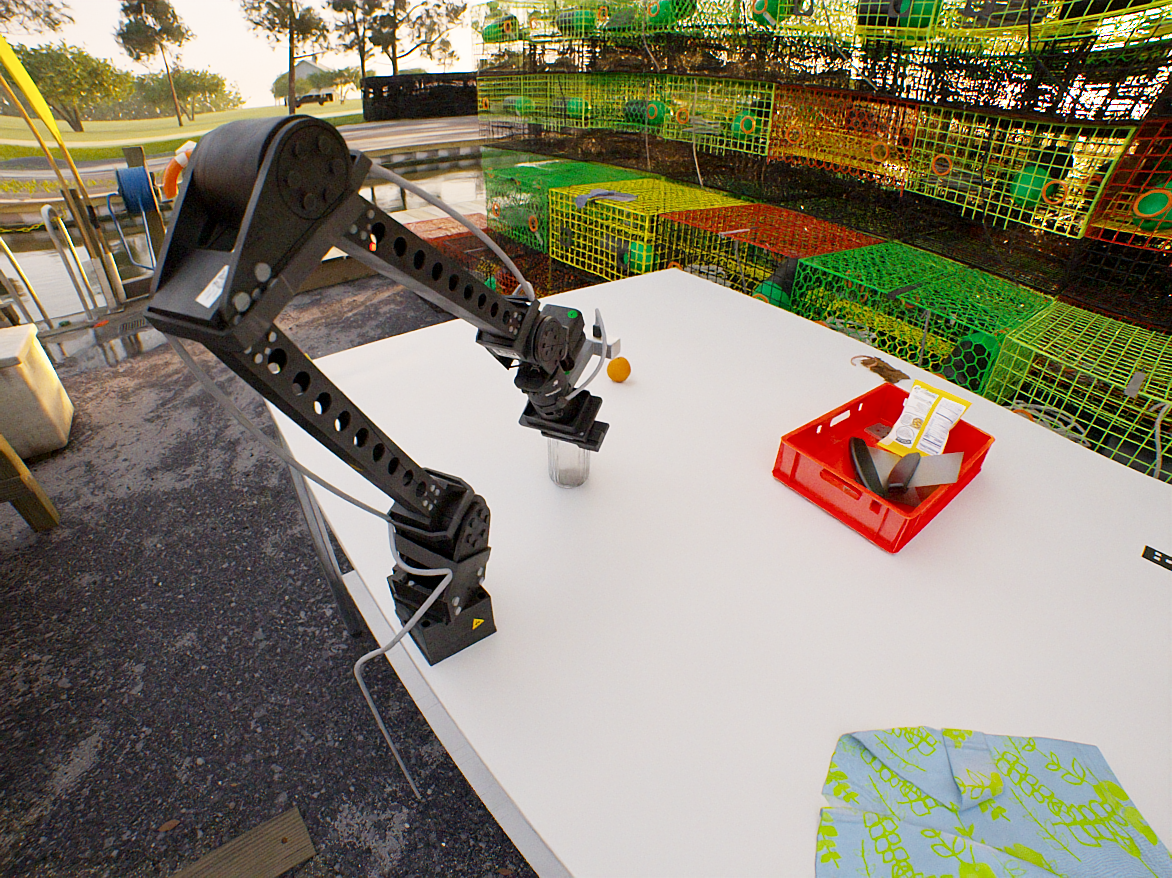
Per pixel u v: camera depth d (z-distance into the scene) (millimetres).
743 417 1081
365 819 1183
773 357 1309
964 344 1418
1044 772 490
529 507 850
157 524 1976
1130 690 569
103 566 1764
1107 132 1685
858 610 693
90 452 2343
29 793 1153
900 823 450
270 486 2220
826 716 568
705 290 1676
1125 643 624
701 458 966
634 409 1092
